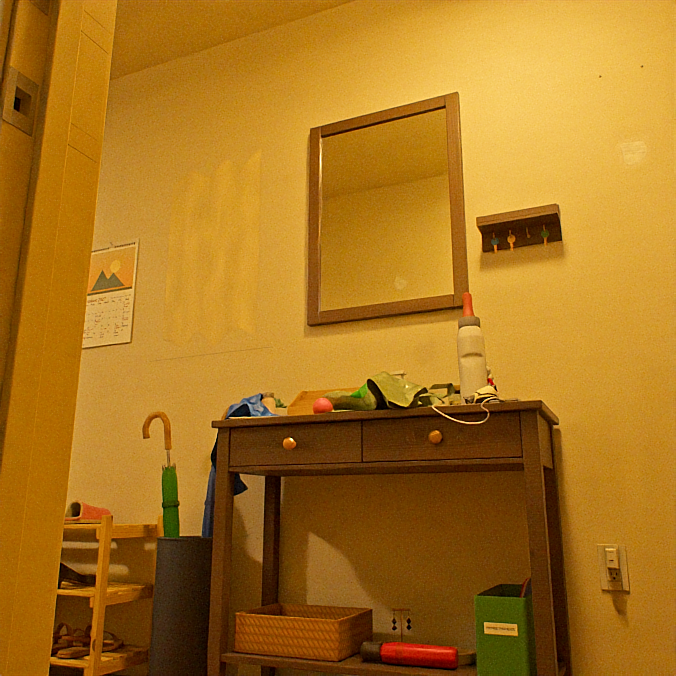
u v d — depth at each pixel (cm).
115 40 279.7
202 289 255.3
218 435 196.6
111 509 248.8
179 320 256.4
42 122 66.3
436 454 169.3
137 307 266.8
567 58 216.3
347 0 257.7
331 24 259.8
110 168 291.8
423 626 193.5
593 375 190.5
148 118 289.4
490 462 163.3
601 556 178.5
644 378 184.9
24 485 59.7
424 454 170.5
